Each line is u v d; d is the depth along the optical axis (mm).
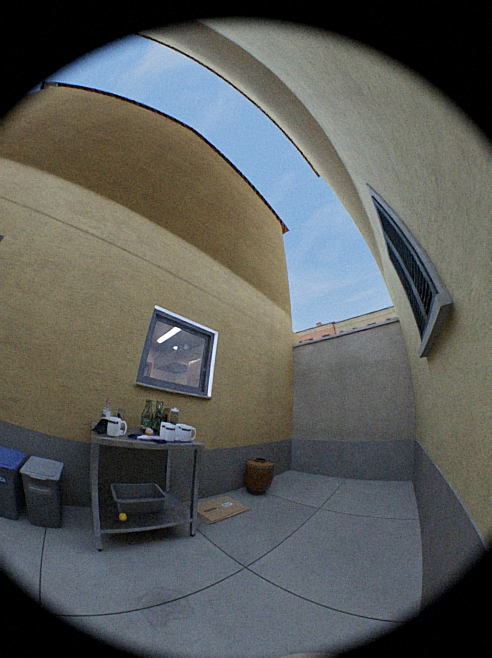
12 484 354
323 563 567
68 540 405
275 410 2908
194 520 975
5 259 682
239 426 2291
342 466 2235
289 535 968
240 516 1309
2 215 548
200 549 774
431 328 648
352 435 2337
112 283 1516
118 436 914
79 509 764
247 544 874
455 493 262
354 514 1092
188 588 397
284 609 258
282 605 287
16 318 802
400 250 905
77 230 1246
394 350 2226
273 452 2655
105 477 1073
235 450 2147
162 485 1402
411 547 374
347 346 2887
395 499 1096
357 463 2084
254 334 2929
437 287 512
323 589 344
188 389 1985
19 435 658
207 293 2403
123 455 1257
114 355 1435
